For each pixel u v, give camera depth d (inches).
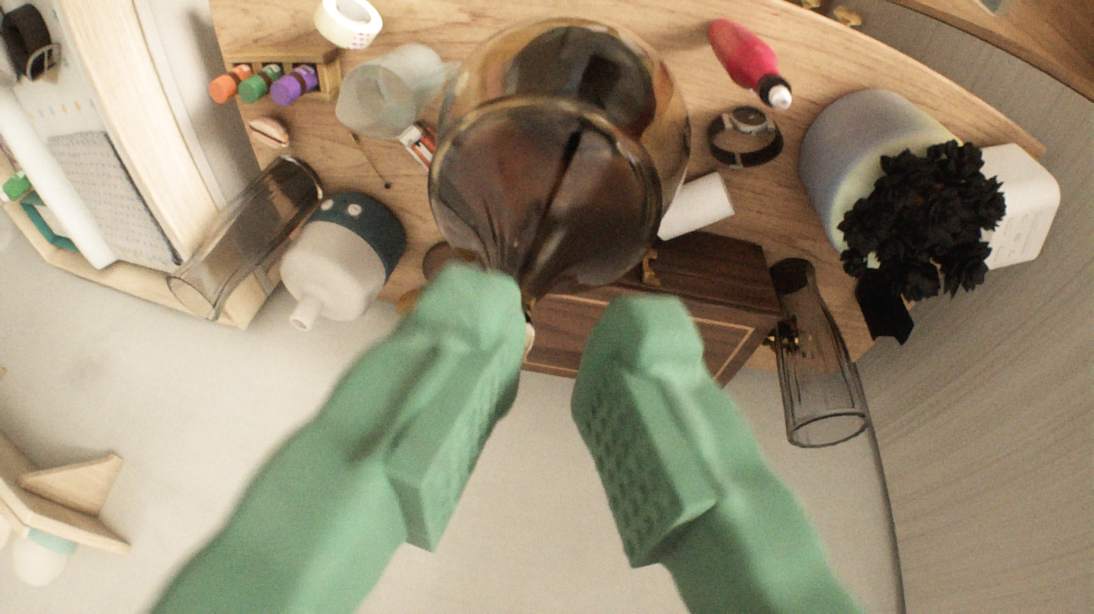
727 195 14.12
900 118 8.61
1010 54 11.97
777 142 12.22
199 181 14.55
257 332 21.27
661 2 9.84
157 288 20.06
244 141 17.11
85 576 9.44
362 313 16.44
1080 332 9.09
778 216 15.10
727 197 13.26
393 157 15.25
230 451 16.40
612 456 2.54
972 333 15.29
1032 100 11.17
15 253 20.26
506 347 2.58
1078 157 9.06
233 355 19.93
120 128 9.40
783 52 10.26
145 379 17.40
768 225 15.53
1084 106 8.30
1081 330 9.05
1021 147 9.77
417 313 2.34
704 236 16.01
